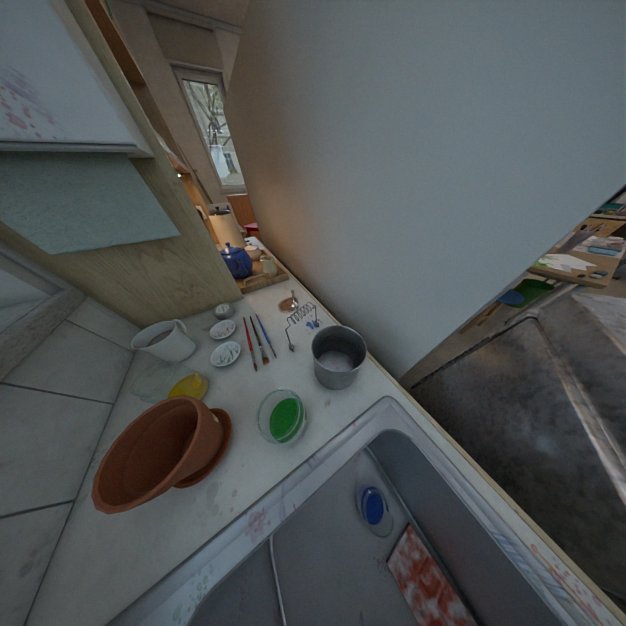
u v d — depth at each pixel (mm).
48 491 191
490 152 150
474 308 211
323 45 247
